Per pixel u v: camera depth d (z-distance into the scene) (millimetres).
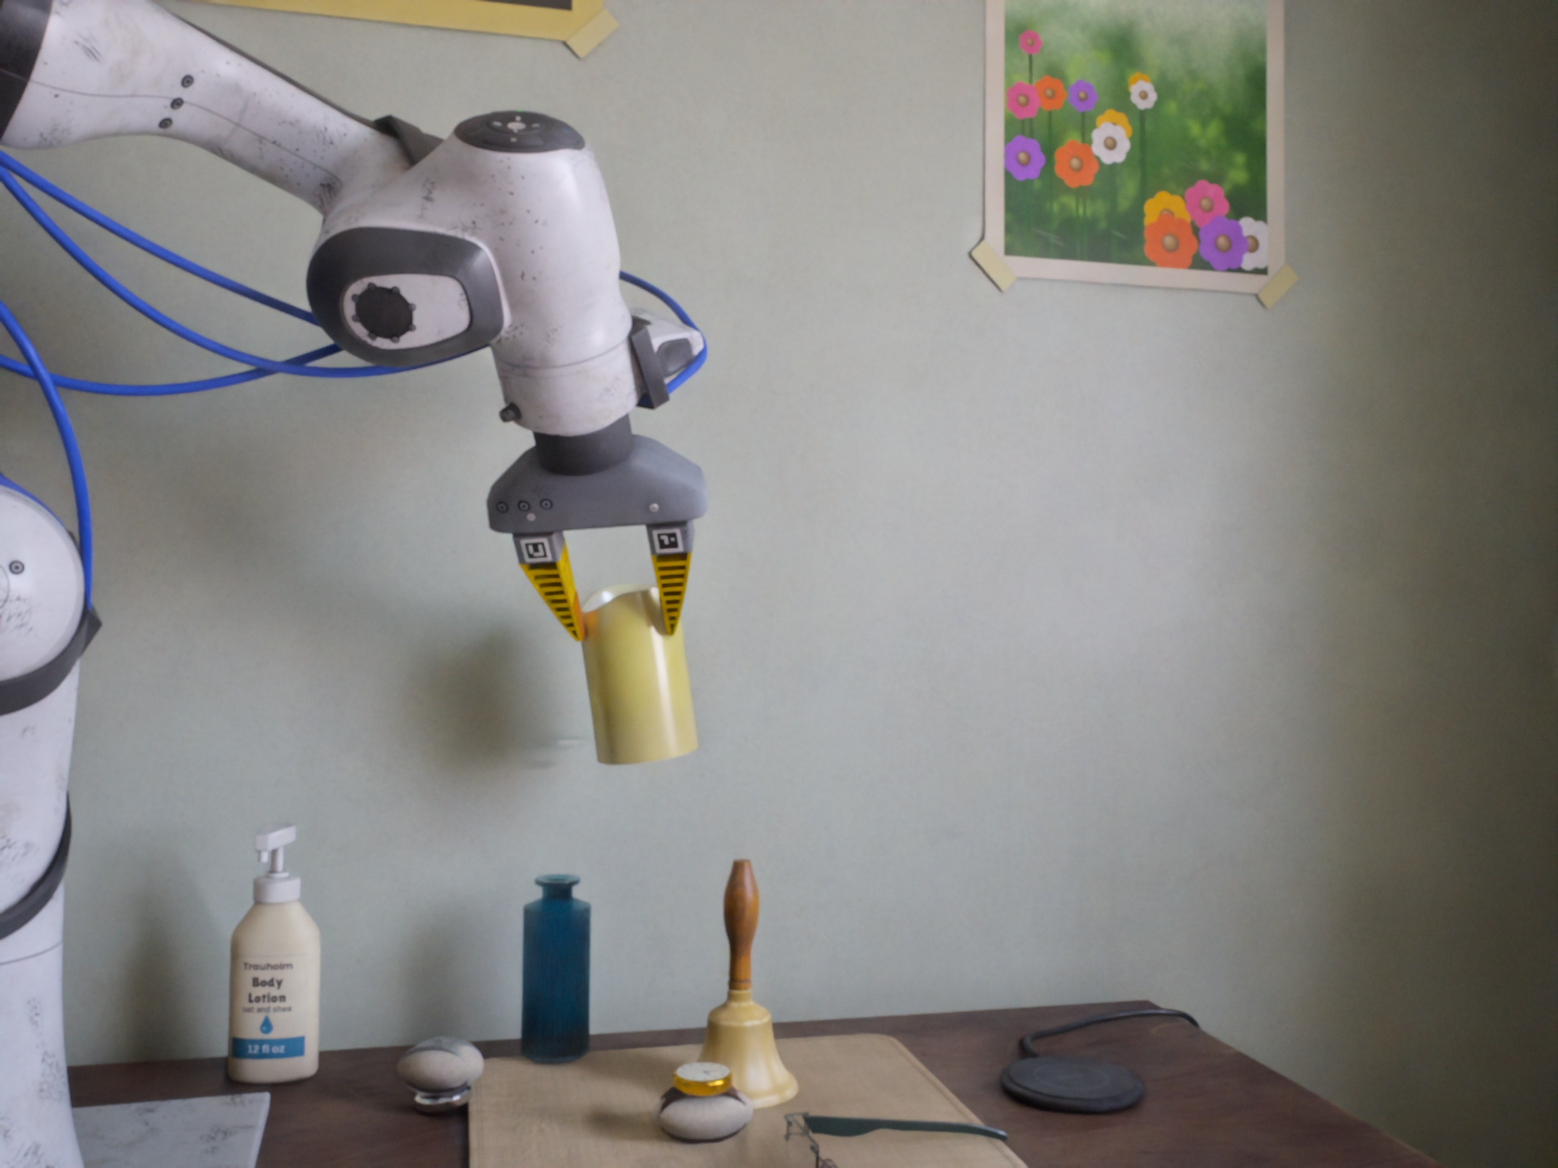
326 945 1051
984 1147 838
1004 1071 967
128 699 1023
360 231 741
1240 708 1238
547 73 1108
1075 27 1216
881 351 1168
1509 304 1316
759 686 1135
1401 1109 1266
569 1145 835
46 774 706
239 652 1042
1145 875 1212
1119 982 1203
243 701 1042
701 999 1117
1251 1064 1013
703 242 1134
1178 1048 1049
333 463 1061
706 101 1138
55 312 1018
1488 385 1308
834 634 1151
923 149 1181
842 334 1160
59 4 670
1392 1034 1266
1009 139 1199
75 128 715
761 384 1142
